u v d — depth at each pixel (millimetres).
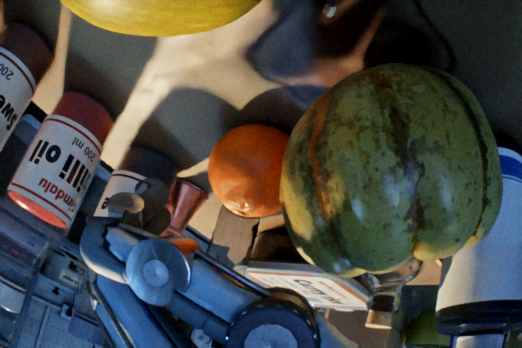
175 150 273
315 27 141
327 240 108
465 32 114
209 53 173
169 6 74
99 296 103
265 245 356
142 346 87
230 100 202
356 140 100
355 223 98
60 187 205
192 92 205
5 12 171
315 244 111
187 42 170
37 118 1334
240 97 197
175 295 84
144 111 236
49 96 253
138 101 227
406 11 118
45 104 266
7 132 175
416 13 117
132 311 96
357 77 122
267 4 138
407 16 120
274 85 181
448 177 89
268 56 164
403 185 93
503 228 125
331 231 107
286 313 77
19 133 1500
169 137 258
